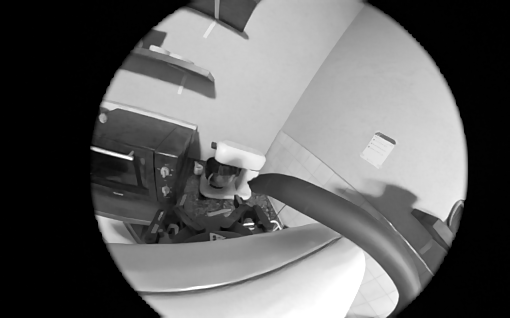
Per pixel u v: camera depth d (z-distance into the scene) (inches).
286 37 20.08
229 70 21.22
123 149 7.20
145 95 14.26
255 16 13.96
